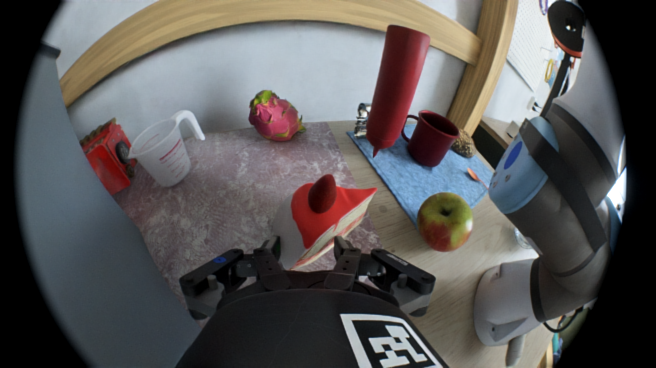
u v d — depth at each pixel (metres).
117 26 0.083
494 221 0.203
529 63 0.292
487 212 0.218
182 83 0.260
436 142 0.246
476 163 0.314
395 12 0.215
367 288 0.070
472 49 0.269
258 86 0.320
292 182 0.246
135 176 0.219
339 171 0.267
